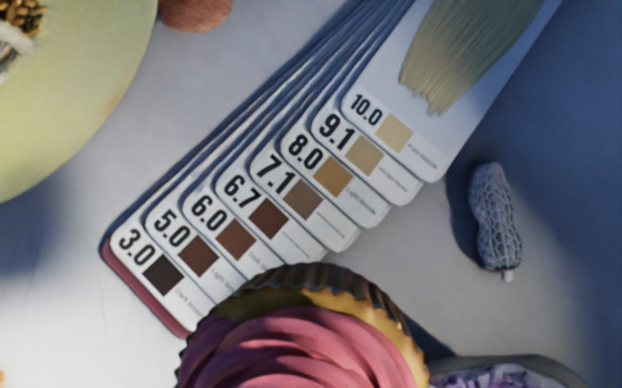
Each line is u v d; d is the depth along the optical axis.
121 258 0.420
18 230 0.414
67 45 0.360
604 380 0.472
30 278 0.412
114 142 0.430
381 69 0.444
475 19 0.459
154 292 0.421
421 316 0.454
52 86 0.357
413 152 0.442
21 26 0.362
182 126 0.439
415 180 0.443
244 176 0.431
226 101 0.446
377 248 0.453
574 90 0.492
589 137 0.490
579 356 0.471
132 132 0.433
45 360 0.409
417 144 0.443
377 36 0.452
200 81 0.444
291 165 0.432
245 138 0.436
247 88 0.449
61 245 0.418
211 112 0.443
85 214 0.422
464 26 0.457
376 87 0.442
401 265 0.455
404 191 0.441
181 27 0.433
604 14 0.503
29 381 0.406
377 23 0.455
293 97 0.445
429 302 0.456
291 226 0.433
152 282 0.421
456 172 0.469
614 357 0.475
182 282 0.425
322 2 0.465
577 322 0.473
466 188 0.469
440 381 0.378
